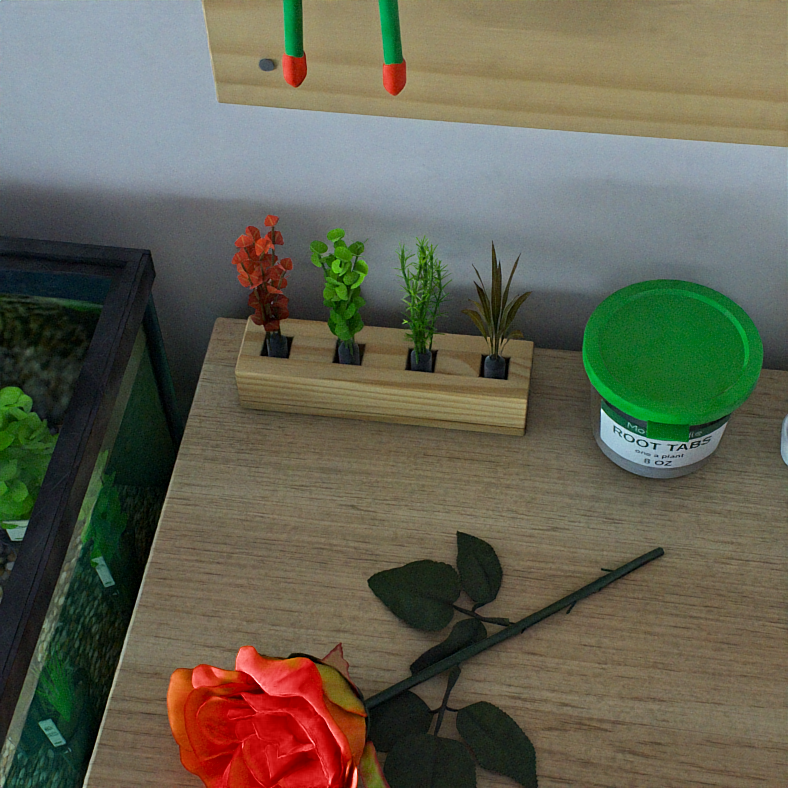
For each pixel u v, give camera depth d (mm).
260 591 806
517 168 822
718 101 745
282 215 879
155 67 800
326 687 708
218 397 888
